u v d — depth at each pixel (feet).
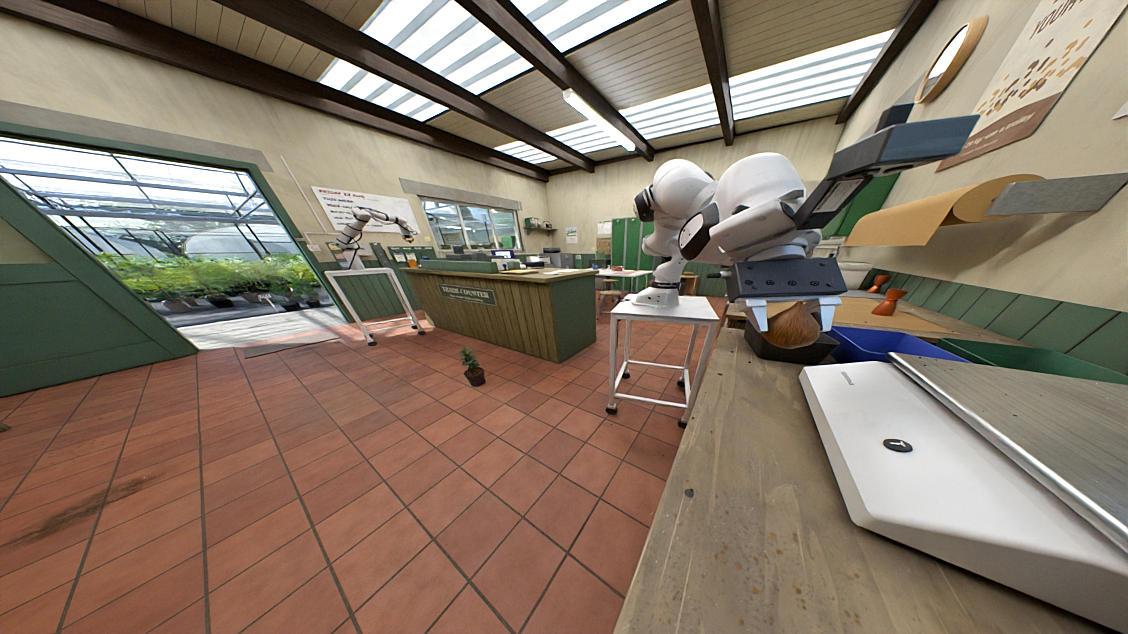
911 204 2.496
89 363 5.716
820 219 0.676
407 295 11.341
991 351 1.442
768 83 7.366
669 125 9.996
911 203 2.532
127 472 3.261
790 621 0.504
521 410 4.414
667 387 5.080
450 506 2.776
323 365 6.259
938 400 0.871
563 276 5.230
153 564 2.291
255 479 3.137
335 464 3.343
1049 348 1.523
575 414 4.289
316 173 8.115
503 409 4.448
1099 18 1.806
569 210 16.519
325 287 9.115
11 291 4.956
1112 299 1.331
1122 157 1.468
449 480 3.090
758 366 1.574
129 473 3.246
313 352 7.077
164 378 5.708
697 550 0.624
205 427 4.085
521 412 4.360
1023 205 1.610
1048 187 1.538
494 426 4.023
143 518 2.691
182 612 1.983
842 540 0.641
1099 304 1.372
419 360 6.474
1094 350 1.337
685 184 1.477
